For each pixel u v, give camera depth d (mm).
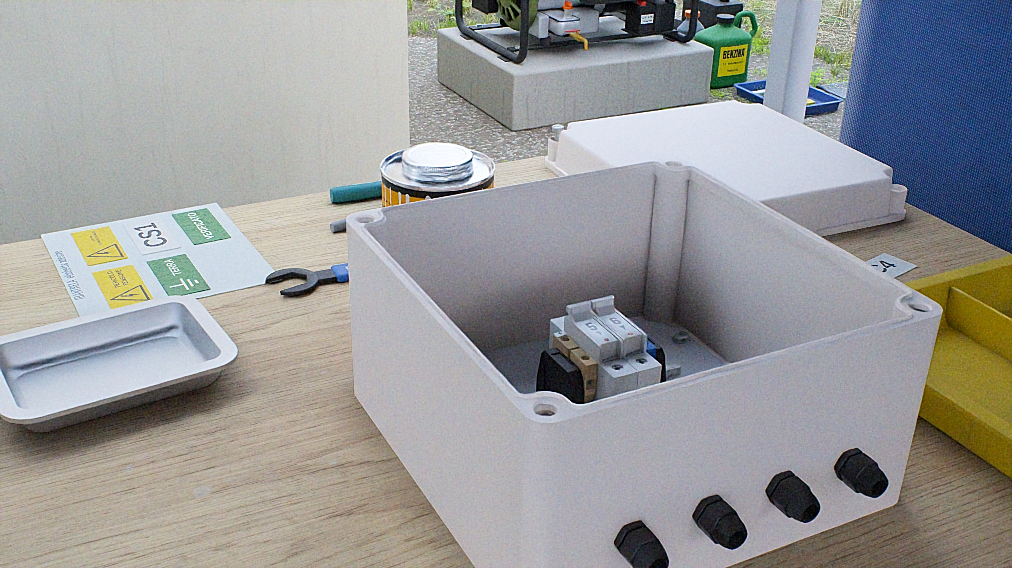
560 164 1159
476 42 3873
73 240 992
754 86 4084
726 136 1148
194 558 627
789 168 1070
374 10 2509
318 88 2527
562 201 801
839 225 1045
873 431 641
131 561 624
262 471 700
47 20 2202
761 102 3933
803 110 1414
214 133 2459
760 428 592
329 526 655
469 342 580
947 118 1180
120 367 800
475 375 569
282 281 932
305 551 635
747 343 800
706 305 837
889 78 1254
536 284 823
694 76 3889
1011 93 1095
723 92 4024
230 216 1048
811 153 1108
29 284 917
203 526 652
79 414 733
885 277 661
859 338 598
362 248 699
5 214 2325
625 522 574
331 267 945
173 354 818
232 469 701
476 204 764
